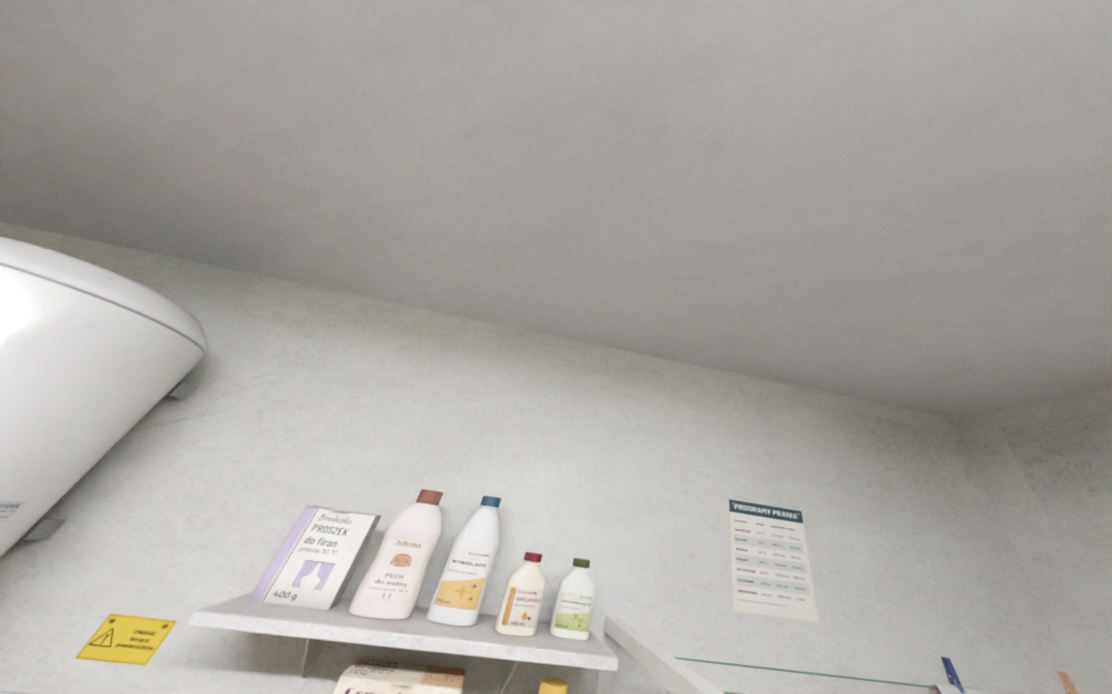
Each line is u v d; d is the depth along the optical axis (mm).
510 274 917
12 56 578
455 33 469
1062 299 742
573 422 1029
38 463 554
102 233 1000
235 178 749
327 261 975
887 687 825
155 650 630
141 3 487
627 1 419
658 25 434
